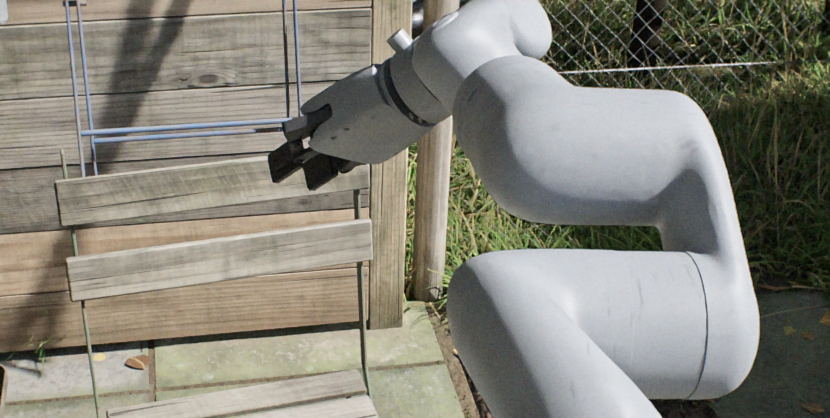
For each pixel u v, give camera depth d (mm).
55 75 2169
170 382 2431
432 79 960
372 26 2247
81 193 1531
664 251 741
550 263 660
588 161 703
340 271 2510
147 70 2199
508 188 713
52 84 2176
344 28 2232
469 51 943
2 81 2155
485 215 2910
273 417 1658
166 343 2542
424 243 2625
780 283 2811
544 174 703
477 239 2903
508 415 604
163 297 2458
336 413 1669
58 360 2480
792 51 3876
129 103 2225
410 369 2492
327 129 1104
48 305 2415
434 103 1064
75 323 2449
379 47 2268
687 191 706
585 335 606
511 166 706
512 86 751
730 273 666
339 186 1633
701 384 665
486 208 3031
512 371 601
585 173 704
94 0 2115
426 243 2624
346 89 1094
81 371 2453
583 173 704
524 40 1007
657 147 707
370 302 2567
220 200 1590
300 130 1115
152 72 2203
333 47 2248
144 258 1585
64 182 1520
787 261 2844
